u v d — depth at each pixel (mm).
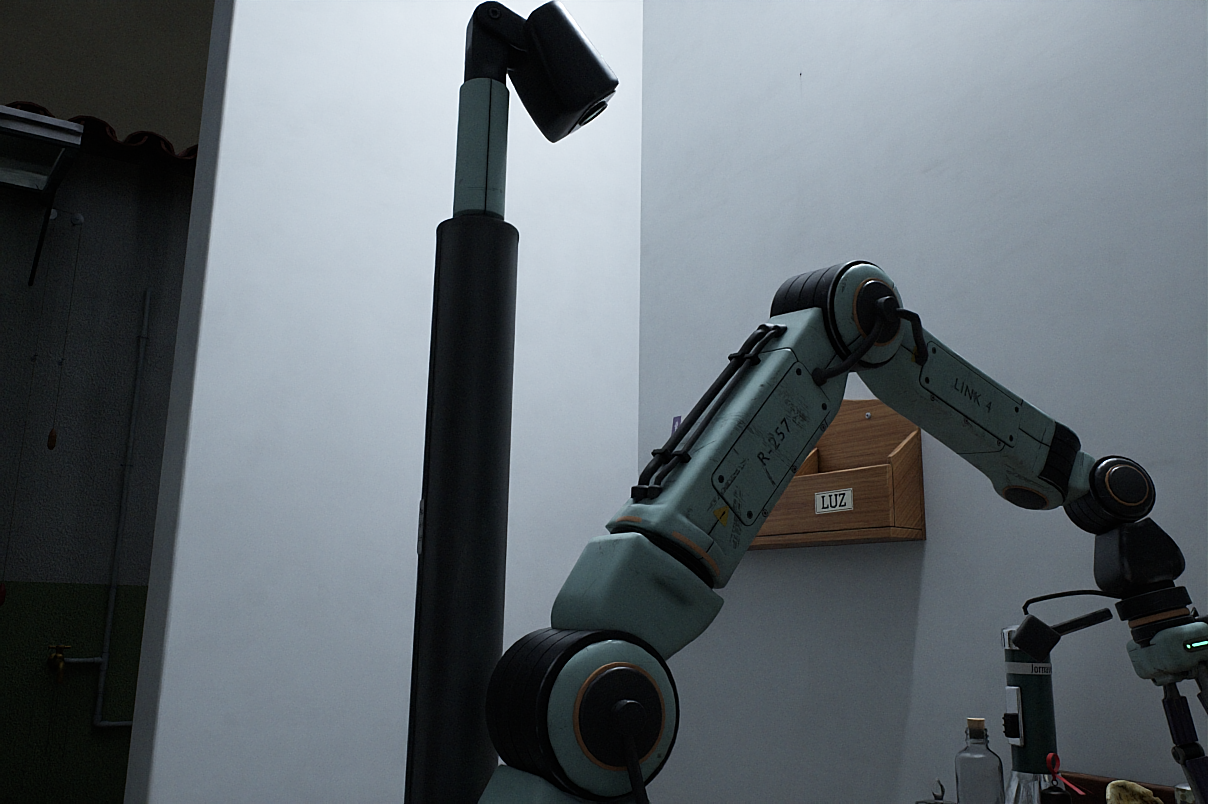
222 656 1345
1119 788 917
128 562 3885
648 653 511
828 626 1342
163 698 1300
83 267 3985
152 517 3957
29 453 3775
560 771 482
